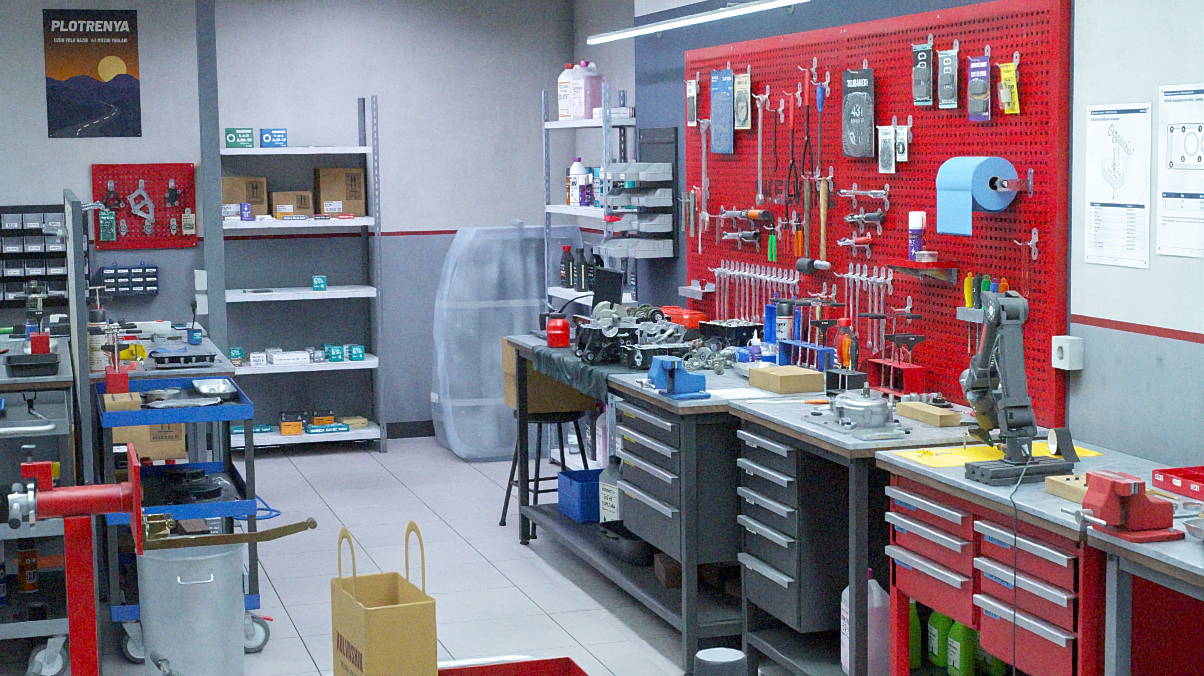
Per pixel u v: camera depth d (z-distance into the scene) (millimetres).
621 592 6950
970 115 5344
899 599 4822
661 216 8021
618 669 5926
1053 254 4989
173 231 10202
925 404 5308
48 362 6560
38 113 9944
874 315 5673
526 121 10769
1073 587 3974
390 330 10648
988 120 5297
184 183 10195
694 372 5837
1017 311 4431
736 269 7277
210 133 8057
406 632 2656
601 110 8902
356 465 9839
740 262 7236
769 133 6889
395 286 10631
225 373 6926
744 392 5874
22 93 9909
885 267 5990
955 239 5522
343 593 2744
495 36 10663
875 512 5366
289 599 6911
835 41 6284
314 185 10386
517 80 10729
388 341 10651
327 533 8096
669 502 5899
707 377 6273
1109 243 4781
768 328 6869
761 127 6877
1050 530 4001
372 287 10352
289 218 10009
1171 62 4489
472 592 6983
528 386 7870
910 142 5774
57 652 5875
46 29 9911
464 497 8892
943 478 4469
